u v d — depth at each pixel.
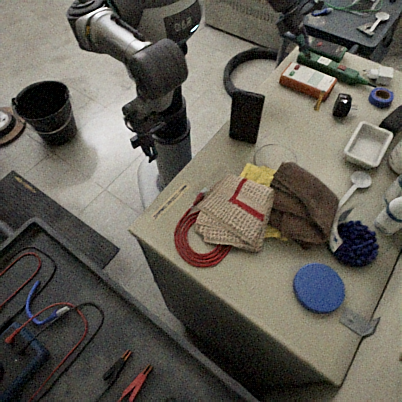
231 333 0.806
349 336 0.552
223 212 0.653
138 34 0.585
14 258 0.683
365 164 0.719
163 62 0.548
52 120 1.741
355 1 1.156
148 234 0.668
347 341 0.548
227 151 0.776
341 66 0.880
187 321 1.176
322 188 0.650
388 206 0.607
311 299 0.573
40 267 0.670
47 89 1.879
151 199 1.405
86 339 0.593
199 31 2.504
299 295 0.577
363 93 0.864
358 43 0.995
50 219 1.663
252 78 2.192
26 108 1.848
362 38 1.040
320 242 0.615
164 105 0.646
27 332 0.577
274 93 0.877
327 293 0.577
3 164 1.875
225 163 0.758
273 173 0.688
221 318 0.752
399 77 0.892
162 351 0.578
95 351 0.582
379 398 0.382
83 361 0.574
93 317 0.613
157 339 0.589
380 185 0.710
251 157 0.764
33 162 1.875
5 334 0.568
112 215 1.670
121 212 1.677
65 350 0.585
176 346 0.581
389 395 0.365
